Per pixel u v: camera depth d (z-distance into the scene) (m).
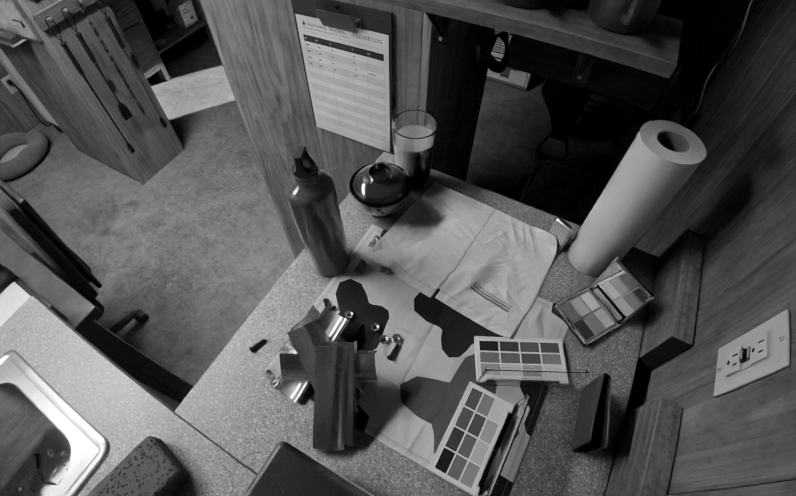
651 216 0.553
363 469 0.536
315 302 0.683
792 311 0.362
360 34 0.716
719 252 0.569
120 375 0.614
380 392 0.595
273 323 0.664
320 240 0.620
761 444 0.326
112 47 1.678
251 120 1.122
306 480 0.256
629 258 0.720
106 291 1.758
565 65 1.161
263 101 1.027
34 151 2.218
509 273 0.706
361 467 0.537
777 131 0.523
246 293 1.740
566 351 0.624
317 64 0.825
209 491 0.520
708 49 1.058
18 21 1.360
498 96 2.515
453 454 0.538
